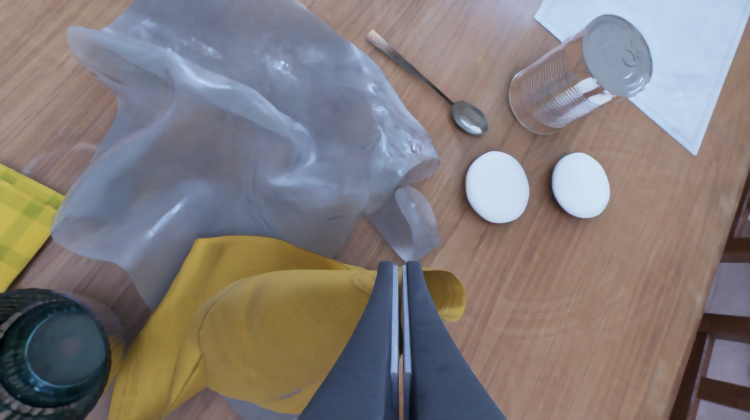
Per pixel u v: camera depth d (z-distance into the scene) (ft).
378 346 0.257
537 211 1.565
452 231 1.450
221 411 1.159
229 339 0.743
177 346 1.122
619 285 1.621
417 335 0.267
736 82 2.011
